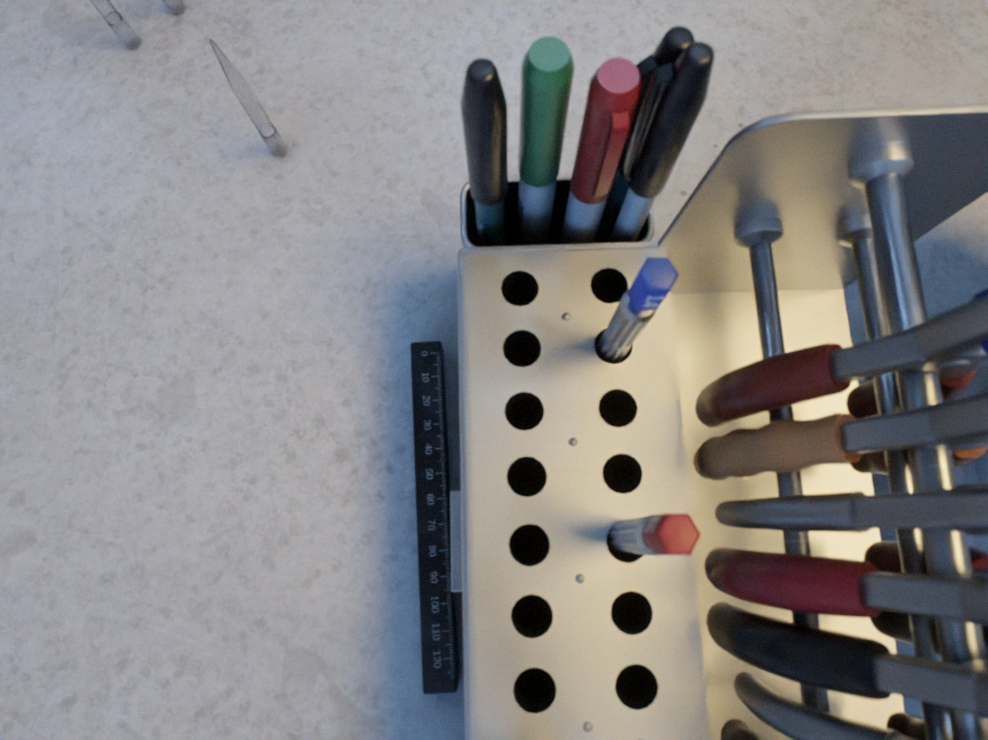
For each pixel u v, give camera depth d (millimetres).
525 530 218
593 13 310
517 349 214
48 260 284
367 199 289
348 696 244
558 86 141
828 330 236
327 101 300
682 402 231
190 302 279
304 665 247
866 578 133
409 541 257
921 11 309
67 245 286
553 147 165
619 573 177
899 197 142
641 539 140
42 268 283
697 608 175
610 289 212
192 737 241
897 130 138
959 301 277
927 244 283
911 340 127
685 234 188
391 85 302
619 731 168
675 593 176
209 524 259
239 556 256
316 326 277
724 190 162
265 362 273
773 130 137
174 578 254
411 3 312
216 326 277
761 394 159
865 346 136
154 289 281
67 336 276
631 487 192
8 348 275
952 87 300
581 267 197
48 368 273
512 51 306
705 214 175
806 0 311
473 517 181
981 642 122
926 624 158
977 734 119
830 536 220
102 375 272
